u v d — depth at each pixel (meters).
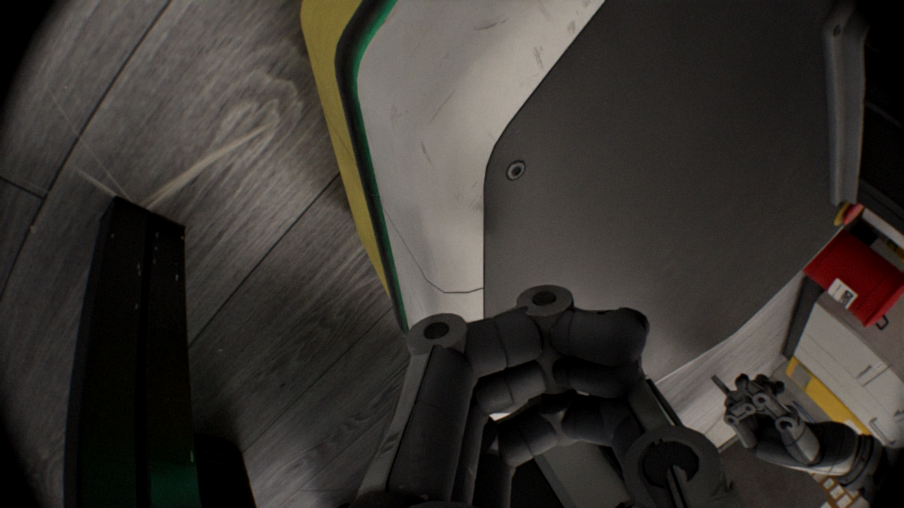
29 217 0.297
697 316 0.367
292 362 0.557
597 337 0.099
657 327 0.335
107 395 0.207
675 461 0.090
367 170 0.230
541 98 0.137
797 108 0.217
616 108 0.155
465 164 0.142
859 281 1.268
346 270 0.494
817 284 1.574
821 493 1.533
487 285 0.192
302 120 0.360
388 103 0.157
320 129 0.372
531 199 0.167
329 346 0.569
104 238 0.289
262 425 0.618
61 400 0.421
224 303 0.446
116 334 0.238
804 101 0.216
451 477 0.079
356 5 0.197
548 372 0.121
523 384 0.120
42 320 0.355
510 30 0.122
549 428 0.125
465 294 0.191
